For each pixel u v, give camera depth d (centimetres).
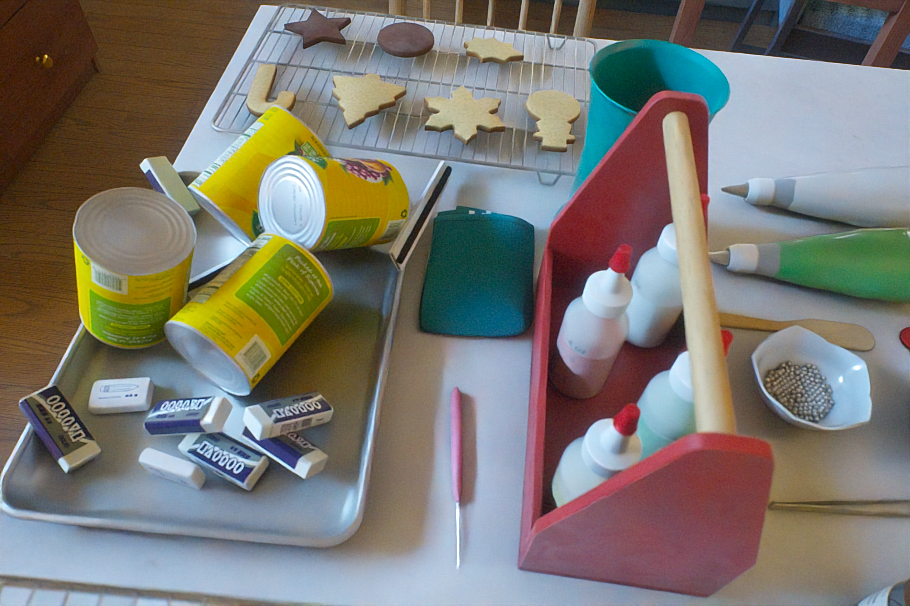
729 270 58.5
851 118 75.5
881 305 58.1
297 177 48.4
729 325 55.4
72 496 43.6
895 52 117.9
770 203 63.8
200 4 225.8
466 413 49.2
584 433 48.0
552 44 81.7
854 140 72.9
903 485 47.6
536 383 46.2
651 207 48.0
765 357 51.7
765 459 26.1
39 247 154.8
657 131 42.8
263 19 81.5
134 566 41.2
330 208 47.8
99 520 40.4
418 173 65.5
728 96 47.0
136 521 40.5
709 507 30.6
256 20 81.2
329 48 74.8
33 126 168.8
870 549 44.5
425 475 46.0
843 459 48.6
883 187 60.8
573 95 75.2
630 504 31.5
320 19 77.2
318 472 45.6
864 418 46.9
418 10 231.5
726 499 29.6
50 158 173.9
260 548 42.3
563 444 47.4
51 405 44.1
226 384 47.9
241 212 51.7
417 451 47.1
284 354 51.3
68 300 145.9
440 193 61.8
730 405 28.5
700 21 237.9
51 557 41.3
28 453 43.6
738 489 28.6
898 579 43.4
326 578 41.4
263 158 52.3
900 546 44.8
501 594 41.4
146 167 57.6
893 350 55.1
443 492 45.3
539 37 82.5
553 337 53.2
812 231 63.5
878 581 43.2
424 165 66.3
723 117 74.2
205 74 200.9
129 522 40.4
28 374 133.9
